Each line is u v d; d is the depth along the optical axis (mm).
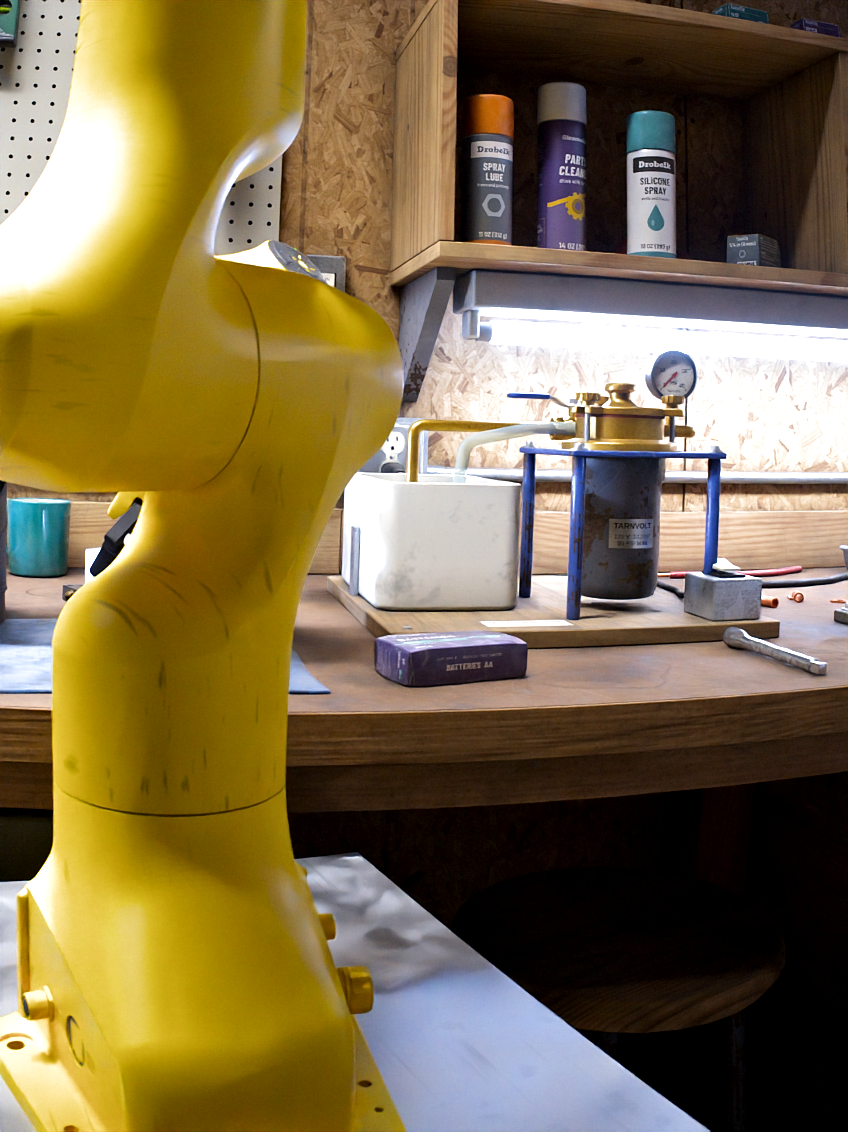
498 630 1001
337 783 781
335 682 850
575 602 1063
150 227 442
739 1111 920
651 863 1592
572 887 1082
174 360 441
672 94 1654
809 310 1437
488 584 1112
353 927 634
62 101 1459
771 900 1397
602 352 1611
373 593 1114
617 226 1625
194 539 504
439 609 1103
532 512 1216
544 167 1409
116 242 434
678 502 1623
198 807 452
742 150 1671
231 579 479
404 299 1531
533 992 852
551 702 796
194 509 514
